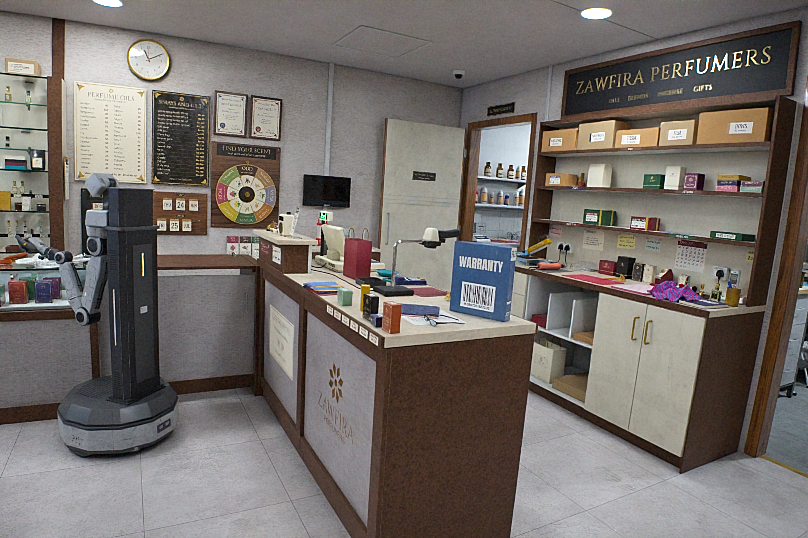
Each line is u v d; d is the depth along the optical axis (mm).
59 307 2679
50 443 2469
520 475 2518
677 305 2600
